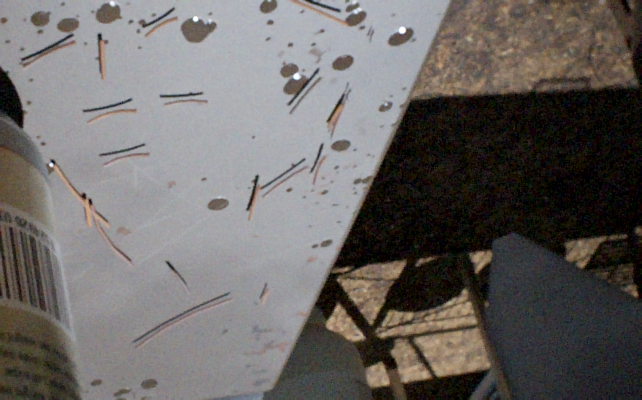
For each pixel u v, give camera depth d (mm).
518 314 60
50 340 251
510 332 58
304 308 400
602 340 51
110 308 373
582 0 2008
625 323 52
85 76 288
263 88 306
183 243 353
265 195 340
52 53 277
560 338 54
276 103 312
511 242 73
